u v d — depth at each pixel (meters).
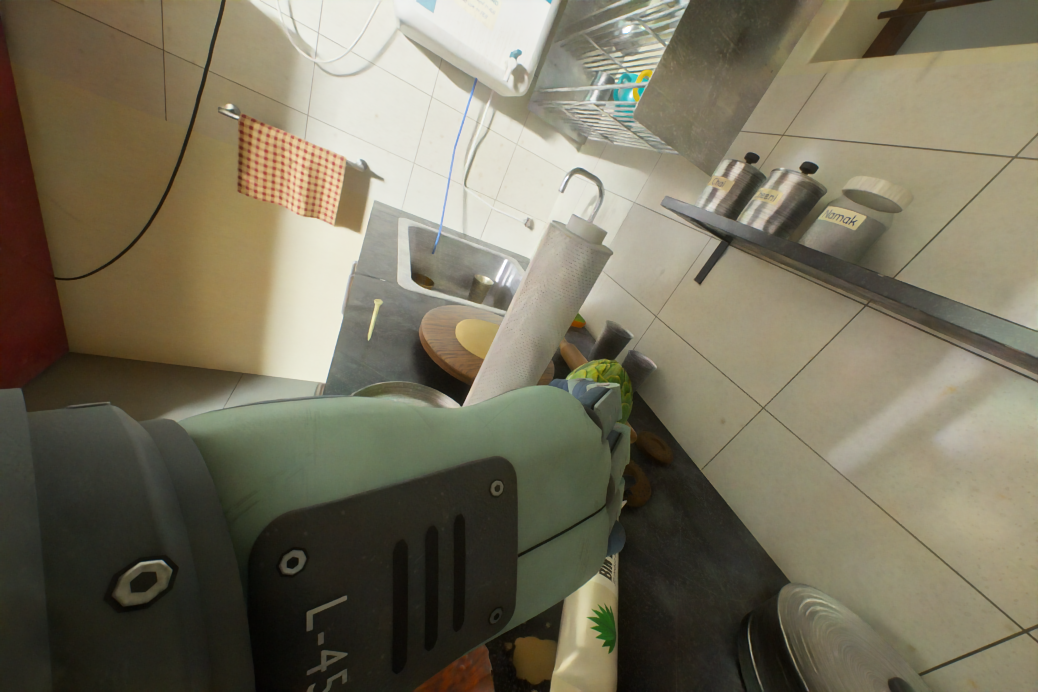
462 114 1.072
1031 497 0.328
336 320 1.327
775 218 0.501
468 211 1.247
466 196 1.215
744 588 0.422
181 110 0.879
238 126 0.872
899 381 0.421
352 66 0.931
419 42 0.911
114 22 0.769
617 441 0.116
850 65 0.538
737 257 0.636
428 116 1.048
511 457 0.067
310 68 0.908
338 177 1.001
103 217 0.949
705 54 0.578
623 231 0.937
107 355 1.149
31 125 0.817
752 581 0.438
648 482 0.490
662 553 0.411
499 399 0.079
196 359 1.247
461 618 0.057
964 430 0.371
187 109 0.881
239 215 1.042
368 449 0.054
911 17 0.572
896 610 0.387
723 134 0.672
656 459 0.561
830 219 0.434
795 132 0.590
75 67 0.788
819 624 0.332
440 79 1.006
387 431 0.057
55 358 1.027
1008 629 0.325
